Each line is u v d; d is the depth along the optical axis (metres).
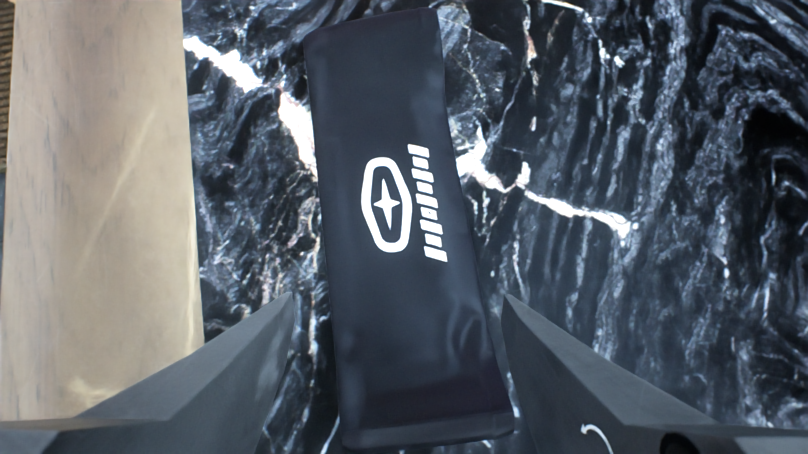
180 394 0.075
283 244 0.196
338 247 0.183
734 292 0.185
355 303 0.178
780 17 0.217
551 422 0.093
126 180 0.207
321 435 0.176
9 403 0.184
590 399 0.078
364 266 0.182
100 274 0.196
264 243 0.196
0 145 1.077
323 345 0.185
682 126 0.204
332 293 0.178
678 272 0.188
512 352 0.114
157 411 0.071
